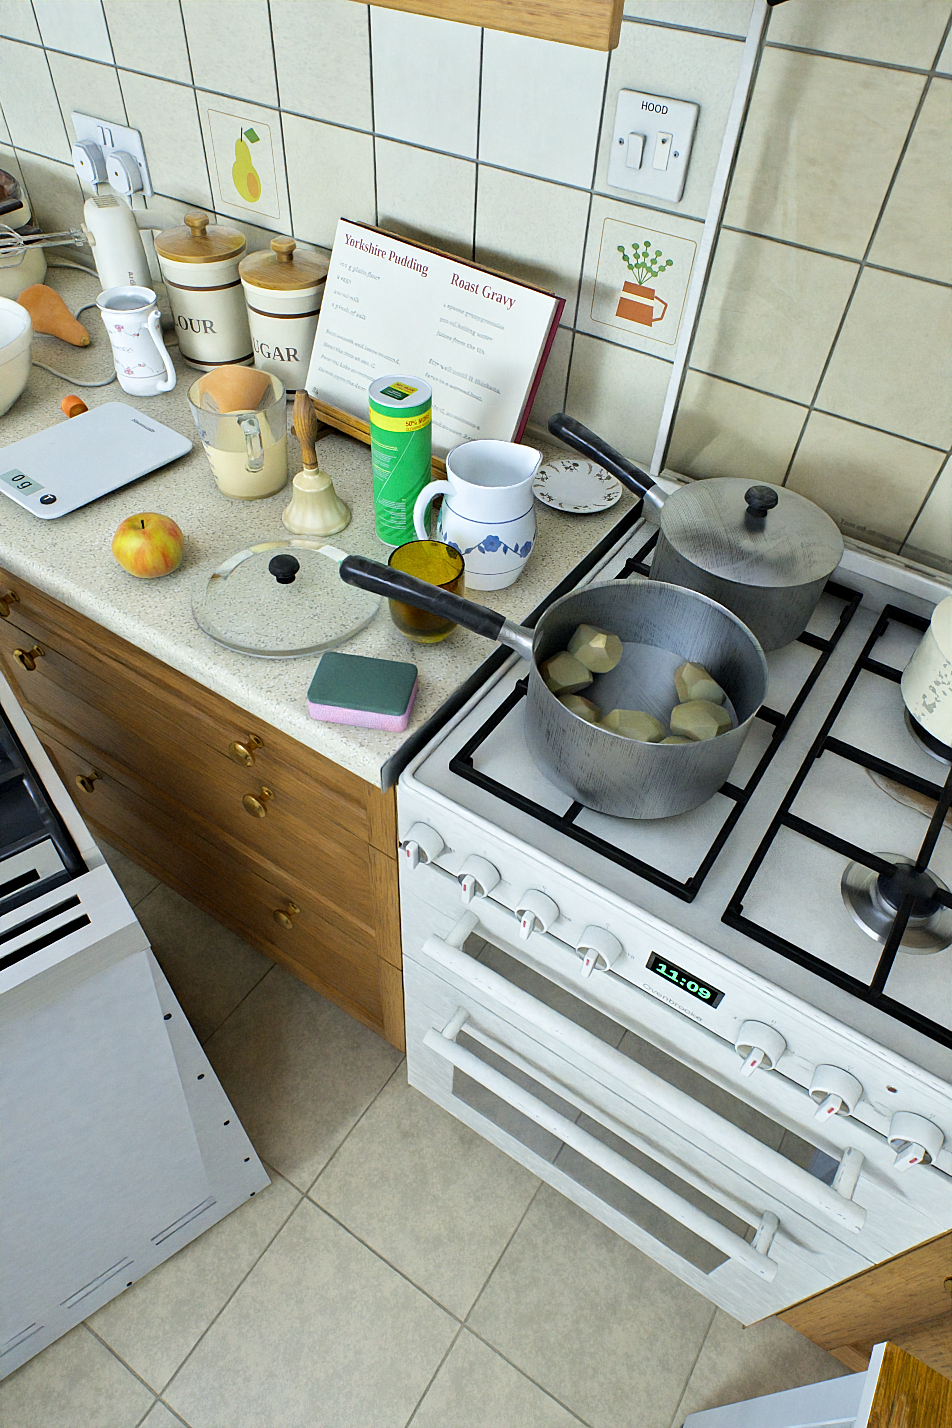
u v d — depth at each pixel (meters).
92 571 0.952
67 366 1.251
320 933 1.252
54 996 0.661
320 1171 1.389
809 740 0.857
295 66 1.051
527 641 0.745
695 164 0.873
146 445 1.091
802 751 0.847
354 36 0.987
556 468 1.112
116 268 1.194
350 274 1.079
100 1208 1.005
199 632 0.895
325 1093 1.470
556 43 0.876
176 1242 1.232
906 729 0.873
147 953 0.742
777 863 0.759
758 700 0.717
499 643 0.905
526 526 0.906
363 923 1.135
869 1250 0.846
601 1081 0.957
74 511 1.022
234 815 1.138
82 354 1.277
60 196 1.429
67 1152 0.874
